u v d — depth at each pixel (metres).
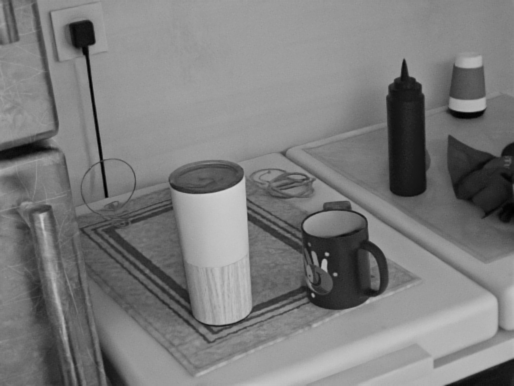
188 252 1.210
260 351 1.198
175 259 1.414
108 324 1.282
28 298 0.968
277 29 1.816
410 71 1.976
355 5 1.870
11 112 0.899
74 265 0.978
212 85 1.796
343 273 1.234
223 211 1.176
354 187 1.585
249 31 1.792
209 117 1.815
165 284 1.353
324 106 1.915
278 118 1.880
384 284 1.226
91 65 1.685
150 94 1.750
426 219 1.463
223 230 1.187
